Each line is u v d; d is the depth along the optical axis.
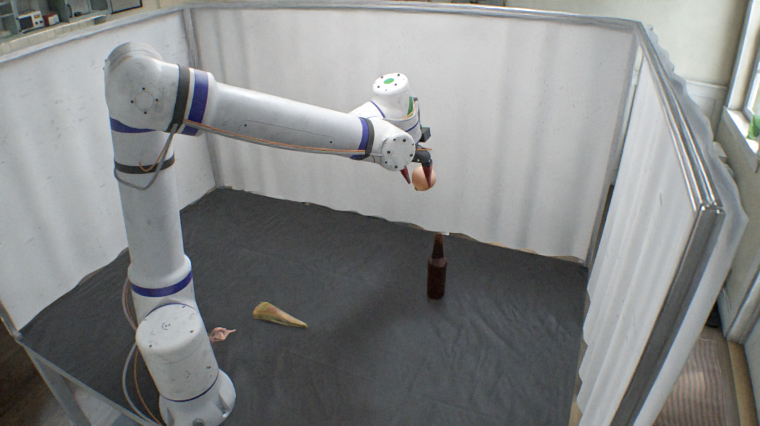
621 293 0.938
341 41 1.636
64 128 1.431
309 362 1.306
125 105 0.764
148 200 0.994
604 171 1.489
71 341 1.356
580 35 1.309
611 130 1.416
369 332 1.403
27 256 1.398
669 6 3.149
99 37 1.477
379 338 1.382
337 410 1.169
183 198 2.047
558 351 1.315
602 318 1.105
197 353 1.030
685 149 0.448
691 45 3.212
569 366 1.266
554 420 1.121
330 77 1.714
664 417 2.028
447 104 1.590
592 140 1.461
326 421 1.141
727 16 2.995
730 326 2.390
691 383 2.181
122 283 1.605
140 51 0.836
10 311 1.351
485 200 1.701
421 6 1.425
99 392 1.196
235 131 0.912
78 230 1.573
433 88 1.577
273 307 1.443
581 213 1.605
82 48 1.432
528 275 1.614
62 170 1.465
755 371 2.125
